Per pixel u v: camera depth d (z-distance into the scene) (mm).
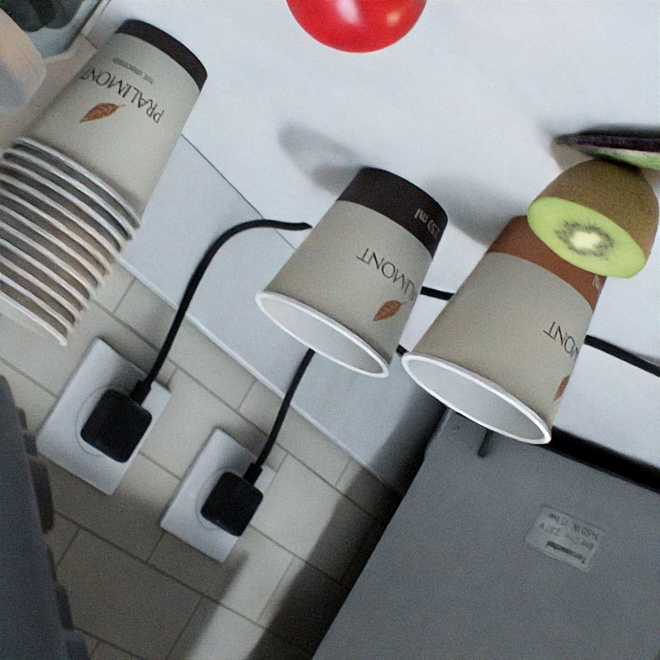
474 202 628
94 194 614
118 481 840
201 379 878
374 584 967
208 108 719
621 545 876
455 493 970
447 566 942
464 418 1001
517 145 540
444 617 921
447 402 639
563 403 882
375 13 406
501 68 484
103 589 862
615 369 747
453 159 593
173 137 653
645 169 493
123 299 807
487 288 587
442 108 547
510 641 884
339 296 626
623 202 470
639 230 471
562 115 491
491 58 481
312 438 985
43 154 616
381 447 1035
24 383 766
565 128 500
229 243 847
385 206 645
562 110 487
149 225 791
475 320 579
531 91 487
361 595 968
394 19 410
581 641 856
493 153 561
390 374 1017
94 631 866
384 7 405
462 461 981
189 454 889
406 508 987
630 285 614
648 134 466
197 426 888
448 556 946
